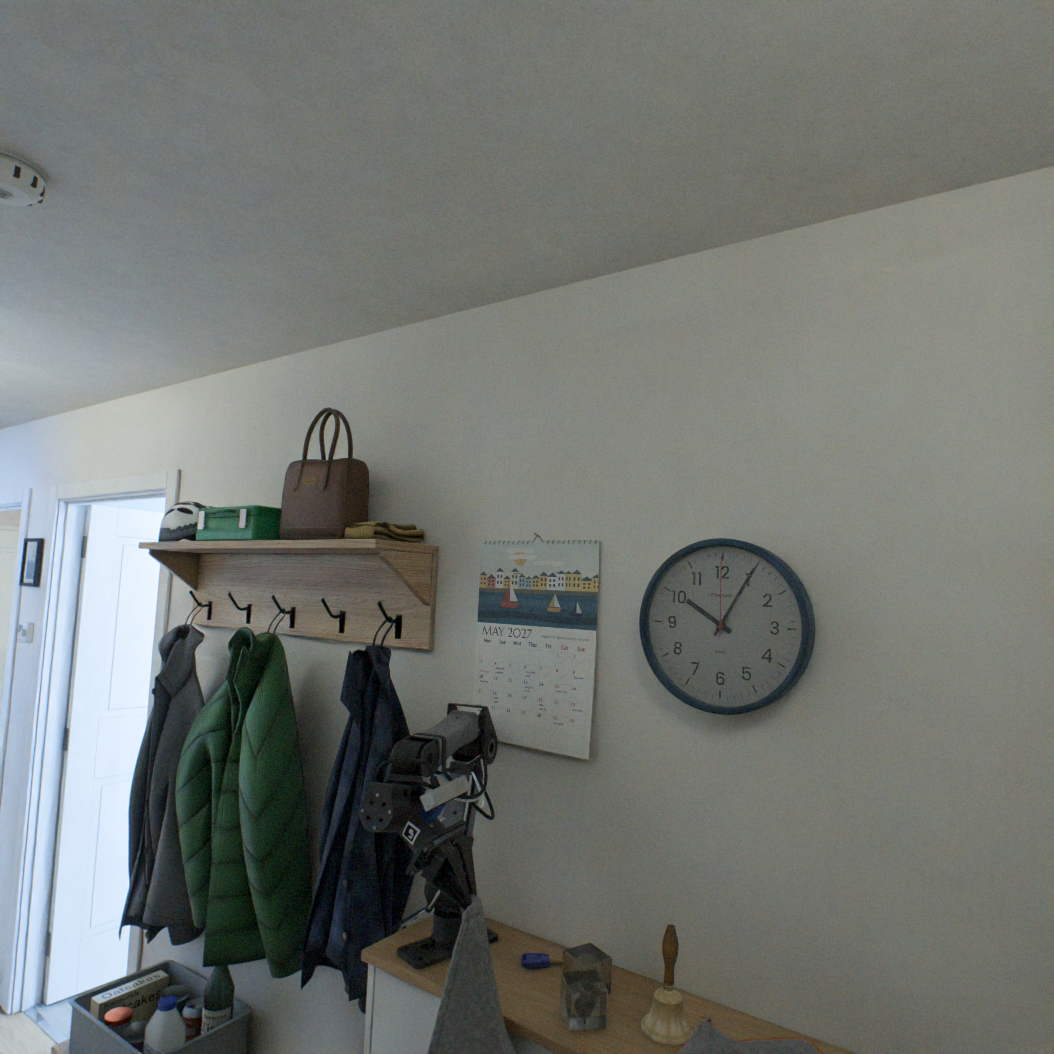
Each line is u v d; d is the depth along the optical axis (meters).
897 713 1.092
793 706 1.181
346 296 1.641
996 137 0.988
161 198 1.244
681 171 1.106
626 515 1.395
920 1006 1.035
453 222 1.290
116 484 2.581
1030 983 0.965
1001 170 1.062
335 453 1.915
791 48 0.847
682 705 1.291
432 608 1.642
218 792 1.784
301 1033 1.771
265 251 1.432
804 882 1.144
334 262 1.470
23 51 0.898
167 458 2.418
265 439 2.104
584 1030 1.107
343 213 1.273
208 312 1.771
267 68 0.917
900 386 1.136
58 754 2.850
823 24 0.809
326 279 1.553
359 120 1.015
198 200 1.246
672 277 1.389
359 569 1.788
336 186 1.187
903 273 1.150
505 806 1.489
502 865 1.478
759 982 1.167
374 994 1.314
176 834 1.953
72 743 2.852
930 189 1.121
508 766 1.495
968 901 1.015
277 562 1.982
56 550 2.861
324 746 1.825
